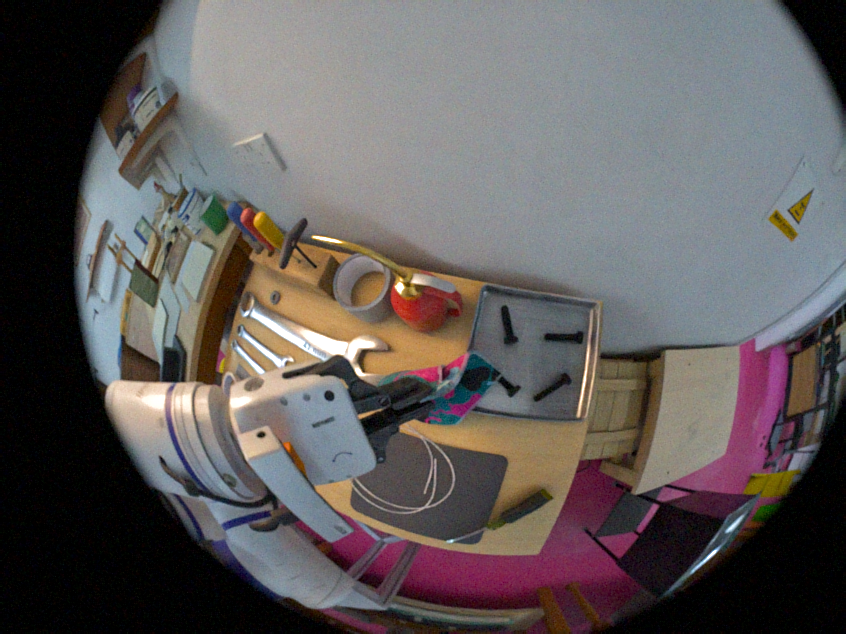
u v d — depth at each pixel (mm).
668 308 453
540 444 296
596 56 130
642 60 114
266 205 448
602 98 162
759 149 95
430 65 172
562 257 382
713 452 337
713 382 541
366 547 432
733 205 177
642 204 247
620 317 543
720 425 406
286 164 313
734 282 295
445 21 131
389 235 439
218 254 372
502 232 363
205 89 134
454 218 359
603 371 786
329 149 278
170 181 481
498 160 256
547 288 483
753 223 172
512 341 366
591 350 361
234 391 84
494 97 193
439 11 123
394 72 180
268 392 97
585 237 328
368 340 379
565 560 358
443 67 173
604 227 300
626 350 827
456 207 337
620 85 144
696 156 162
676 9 51
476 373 337
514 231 355
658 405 576
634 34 97
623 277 389
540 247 373
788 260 153
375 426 166
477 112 210
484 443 303
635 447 674
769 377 588
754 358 785
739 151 119
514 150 240
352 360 360
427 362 373
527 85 175
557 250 369
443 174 290
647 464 443
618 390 738
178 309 278
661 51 97
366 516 203
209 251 361
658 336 635
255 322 394
